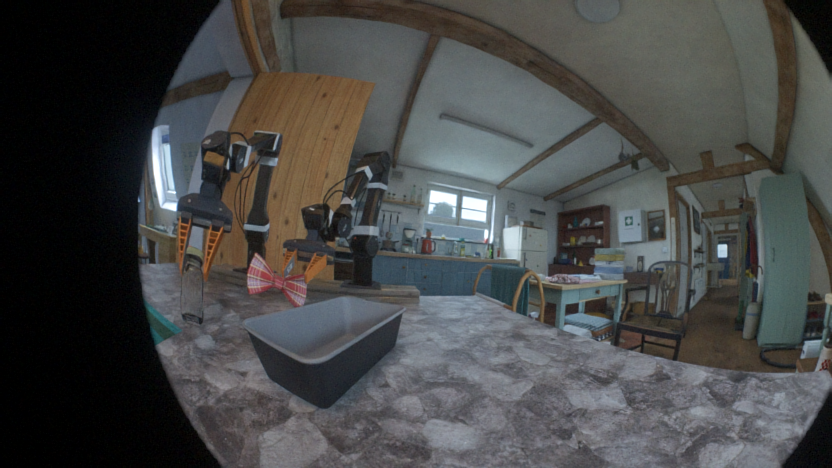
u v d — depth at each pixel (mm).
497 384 238
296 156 815
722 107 1228
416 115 2010
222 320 137
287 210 793
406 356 285
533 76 1584
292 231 809
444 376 246
